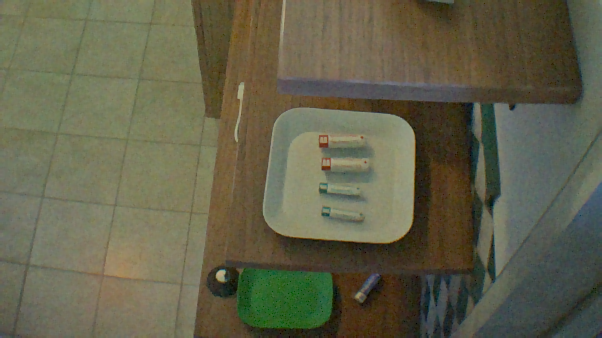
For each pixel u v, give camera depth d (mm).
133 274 1856
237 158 817
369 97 493
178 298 1813
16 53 2303
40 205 1982
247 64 893
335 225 760
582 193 449
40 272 1858
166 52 2291
